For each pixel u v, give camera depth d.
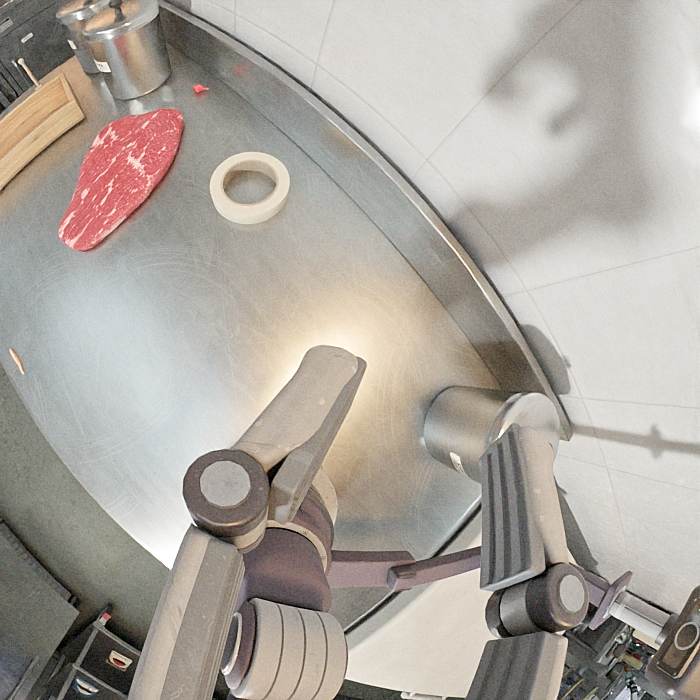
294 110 0.316
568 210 0.197
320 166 0.388
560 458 0.494
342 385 0.055
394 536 0.407
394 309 0.415
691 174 0.082
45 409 0.273
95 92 0.277
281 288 0.374
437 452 0.385
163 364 0.330
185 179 0.338
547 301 0.295
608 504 0.425
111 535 0.947
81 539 0.889
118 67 0.224
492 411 0.300
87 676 0.426
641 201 0.131
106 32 0.153
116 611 0.887
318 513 0.260
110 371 0.309
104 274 0.307
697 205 0.090
